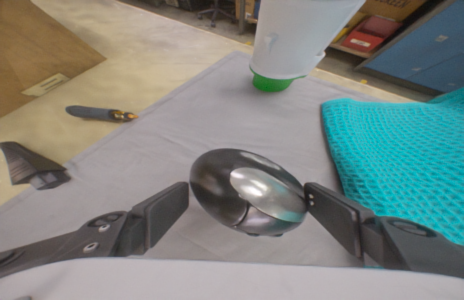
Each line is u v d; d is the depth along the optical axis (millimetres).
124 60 154
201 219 106
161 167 118
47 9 179
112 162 120
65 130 130
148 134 127
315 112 132
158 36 164
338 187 112
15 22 99
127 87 143
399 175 91
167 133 127
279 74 104
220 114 132
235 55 153
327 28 67
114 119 122
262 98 137
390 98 137
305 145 123
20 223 107
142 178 116
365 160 96
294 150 121
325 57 1292
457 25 738
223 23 1434
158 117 132
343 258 98
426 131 111
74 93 142
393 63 1040
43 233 105
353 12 66
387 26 1064
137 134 127
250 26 1418
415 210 77
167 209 64
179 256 100
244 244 101
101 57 149
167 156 121
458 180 81
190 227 105
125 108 136
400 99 137
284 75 105
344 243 51
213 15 1342
